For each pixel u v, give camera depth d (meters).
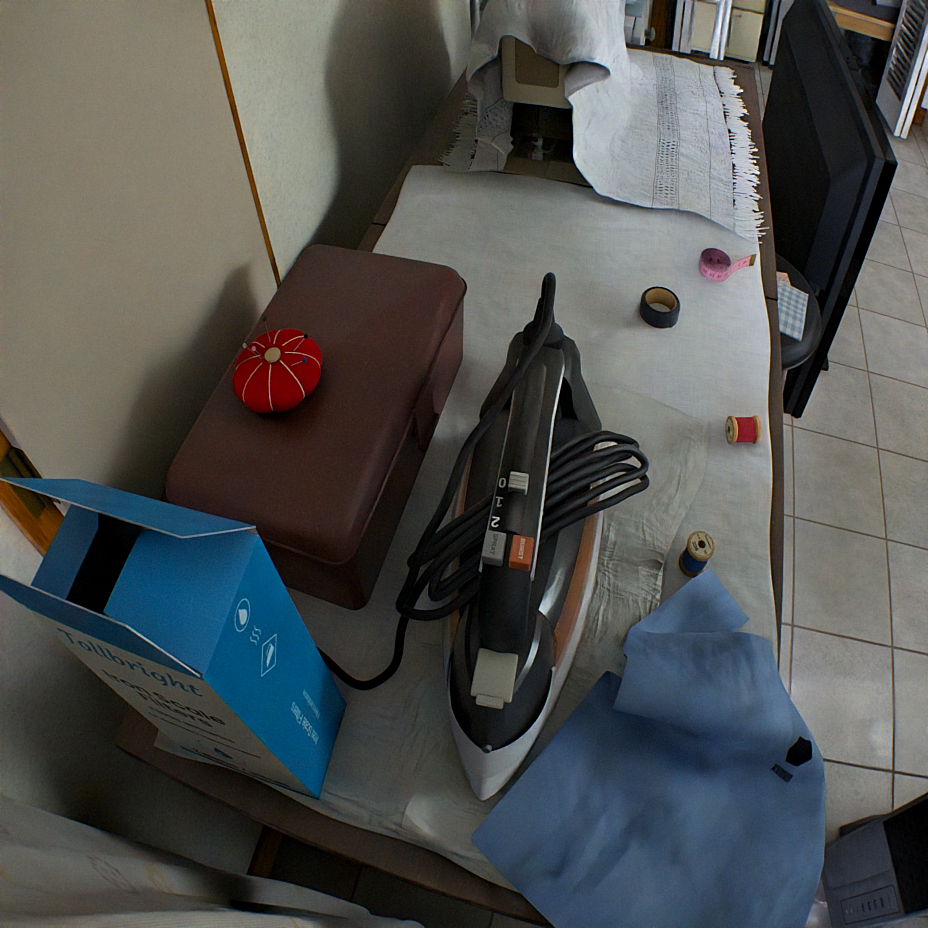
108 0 0.422
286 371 0.527
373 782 0.479
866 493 1.463
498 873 0.437
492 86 0.865
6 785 0.490
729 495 0.603
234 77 0.658
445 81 1.328
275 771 0.430
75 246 0.460
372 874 1.096
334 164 0.935
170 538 0.308
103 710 0.626
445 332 0.610
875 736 1.148
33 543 0.497
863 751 1.136
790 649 1.274
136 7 0.453
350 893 1.077
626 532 0.584
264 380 0.524
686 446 0.629
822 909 0.985
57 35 0.387
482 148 0.951
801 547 1.400
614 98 0.909
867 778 1.105
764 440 0.634
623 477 0.514
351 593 0.533
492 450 0.538
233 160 0.642
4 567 0.476
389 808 0.466
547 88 0.830
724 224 0.819
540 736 0.493
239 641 0.326
